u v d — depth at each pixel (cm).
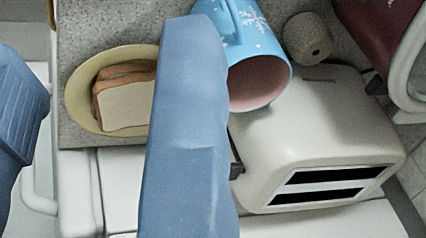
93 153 67.9
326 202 61.8
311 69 60.2
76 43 49.3
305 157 49.1
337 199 62.1
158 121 12.5
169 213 10.5
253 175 52.2
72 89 52.6
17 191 126.4
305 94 55.7
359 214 73.7
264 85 50.0
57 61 51.0
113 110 55.3
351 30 48.4
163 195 10.8
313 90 56.9
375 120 57.3
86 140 64.2
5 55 16.7
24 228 119.6
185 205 10.6
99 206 62.0
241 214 67.0
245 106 49.1
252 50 41.8
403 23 37.9
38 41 154.9
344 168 53.7
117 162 66.6
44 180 131.4
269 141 50.1
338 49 63.5
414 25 35.9
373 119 57.3
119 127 58.5
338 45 62.8
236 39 42.3
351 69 64.4
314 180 55.2
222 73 15.0
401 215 81.0
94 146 68.8
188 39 14.9
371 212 74.8
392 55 40.7
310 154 49.3
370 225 72.7
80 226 58.1
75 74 50.7
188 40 14.9
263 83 50.2
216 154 12.0
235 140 55.6
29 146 17.2
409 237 79.2
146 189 11.1
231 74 52.4
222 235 11.1
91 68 50.7
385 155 54.3
